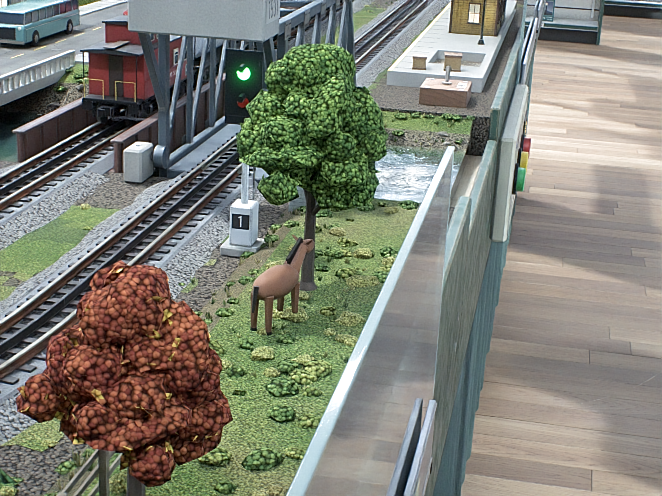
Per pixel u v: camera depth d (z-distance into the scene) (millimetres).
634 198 4035
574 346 2775
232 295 780
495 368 2634
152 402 428
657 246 3536
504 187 1486
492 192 1453
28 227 927
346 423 641
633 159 4571
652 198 4046
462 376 1677
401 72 1572
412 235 911
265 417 609
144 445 432
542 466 2217
